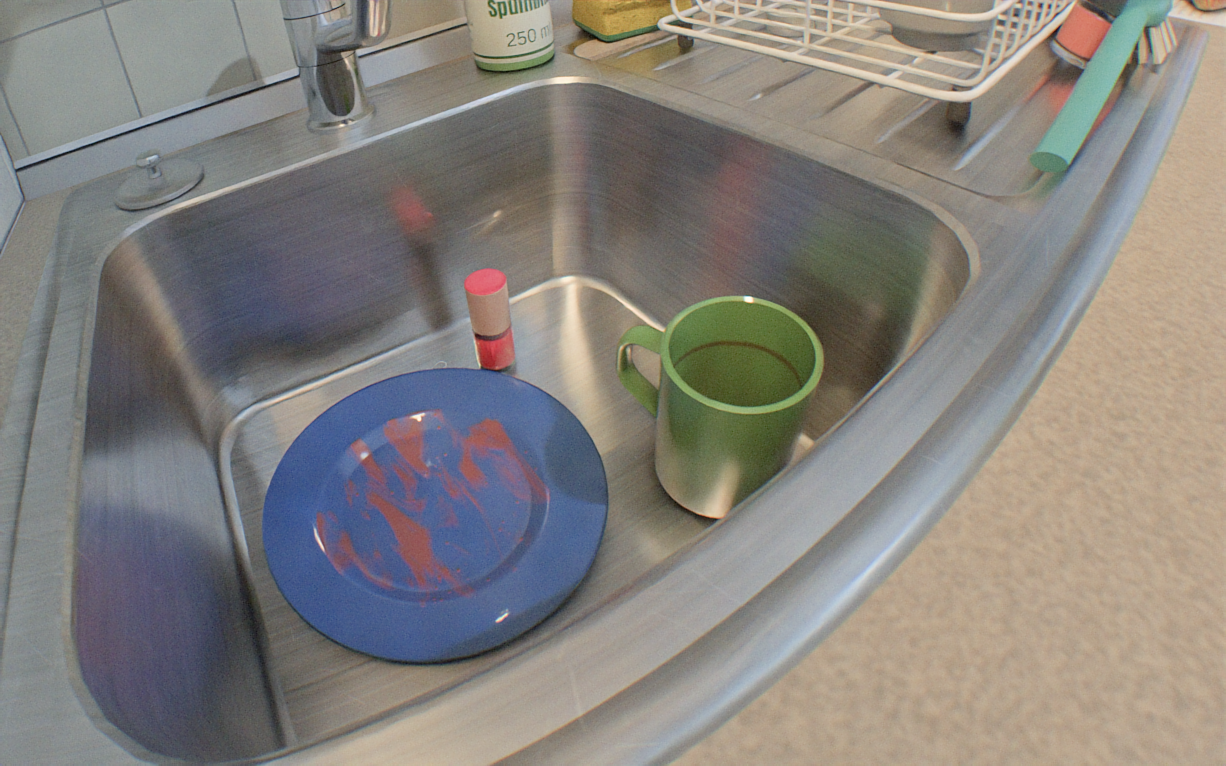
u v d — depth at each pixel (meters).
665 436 0.270
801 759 0.068
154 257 0.372
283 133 0.455
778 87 0.344
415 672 0.226
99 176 0.466
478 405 0.365
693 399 0.238
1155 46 0.210
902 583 0.090
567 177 0.455
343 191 0.409
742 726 0.078
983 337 0.134
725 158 0.315
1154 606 0.056
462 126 0.427
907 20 0.280
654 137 0.372
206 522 0.286
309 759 0.092
